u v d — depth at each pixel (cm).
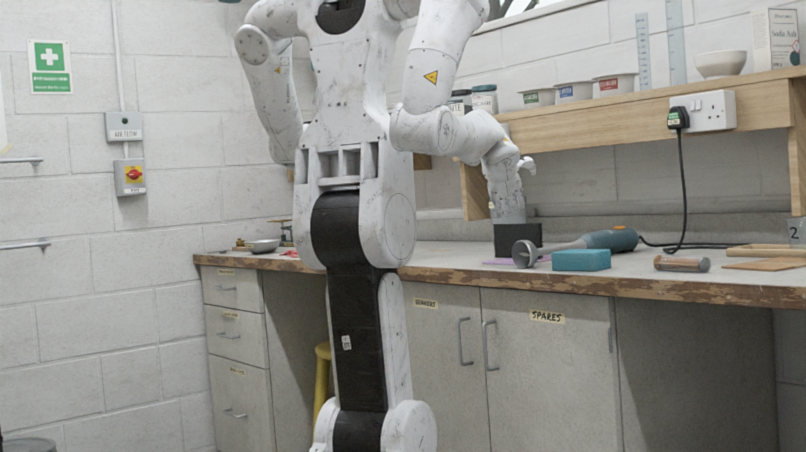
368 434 162.9
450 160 306.2
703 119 194.1
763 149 208.8
